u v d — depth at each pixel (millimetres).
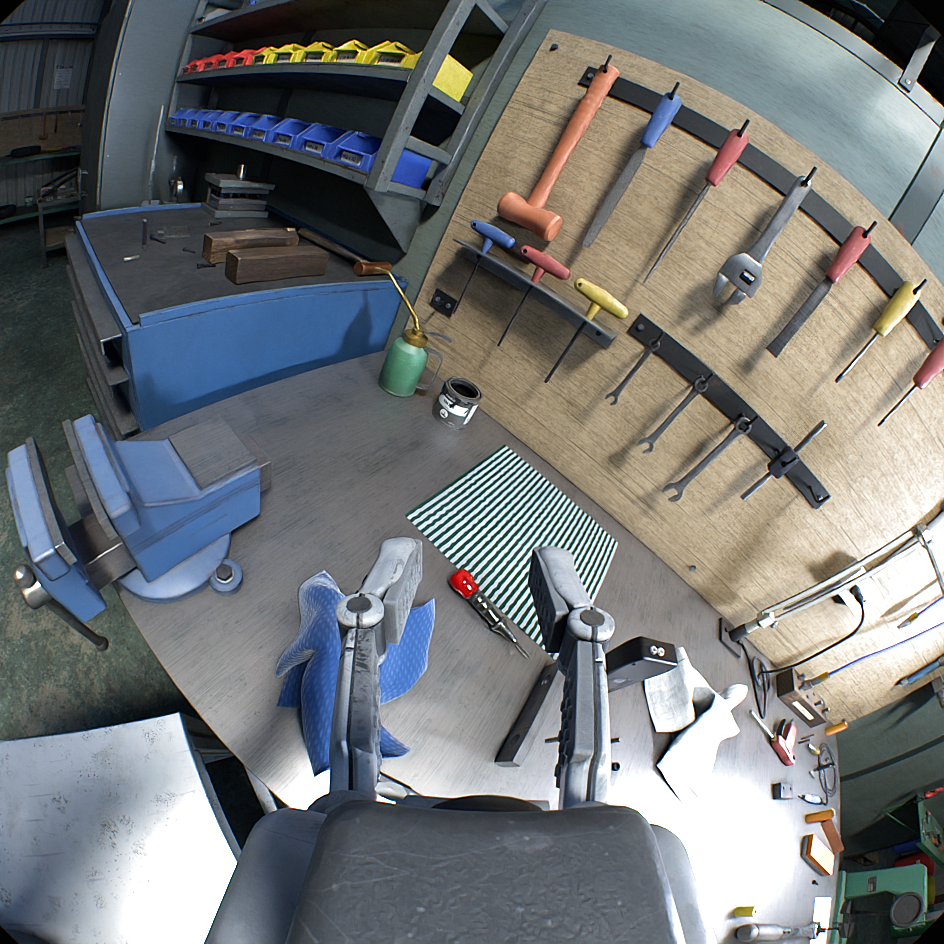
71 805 120
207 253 493
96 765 162
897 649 423
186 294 414
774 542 556
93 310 341
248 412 506
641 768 368
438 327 757
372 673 63
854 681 511
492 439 735
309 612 322
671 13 239
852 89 157
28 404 943
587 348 617
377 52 352
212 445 314
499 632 437
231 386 551
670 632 574
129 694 666
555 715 390
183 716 251
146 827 152
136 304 353
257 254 483
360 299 678
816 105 215
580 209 505
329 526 446
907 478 354
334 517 458
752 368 473
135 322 333
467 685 379
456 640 415
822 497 469
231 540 370
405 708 334
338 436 558
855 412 389
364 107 591
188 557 312
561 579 97
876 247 265
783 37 169
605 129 411
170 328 378
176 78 560
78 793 133
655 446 625
